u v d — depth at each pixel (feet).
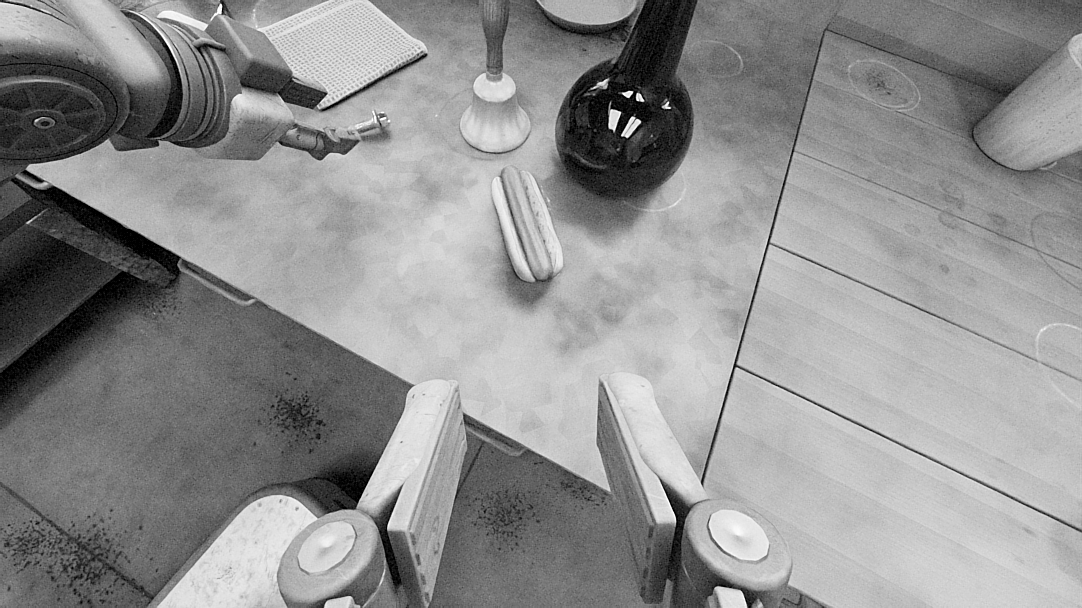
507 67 1.542
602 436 0.322
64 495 3.287
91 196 1.202
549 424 1.005
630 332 1.119
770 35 1.729
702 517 0.195
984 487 0.998
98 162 1.256
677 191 1.336
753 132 1.473
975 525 0.960
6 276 3.496
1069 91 1.228
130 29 0.578
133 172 1.247
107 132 0.566
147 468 3.410
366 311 1.100
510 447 1.433
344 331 1.073
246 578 2.449
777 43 1.708
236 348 3.883
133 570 3.108
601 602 3.207
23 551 3.109
